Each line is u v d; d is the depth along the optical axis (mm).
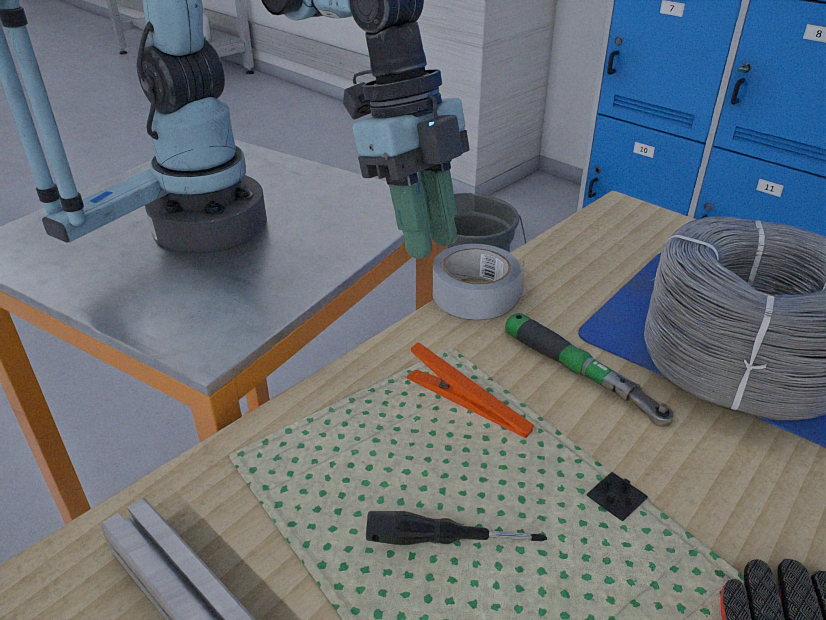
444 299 877
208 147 883
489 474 669
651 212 1099
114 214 863
